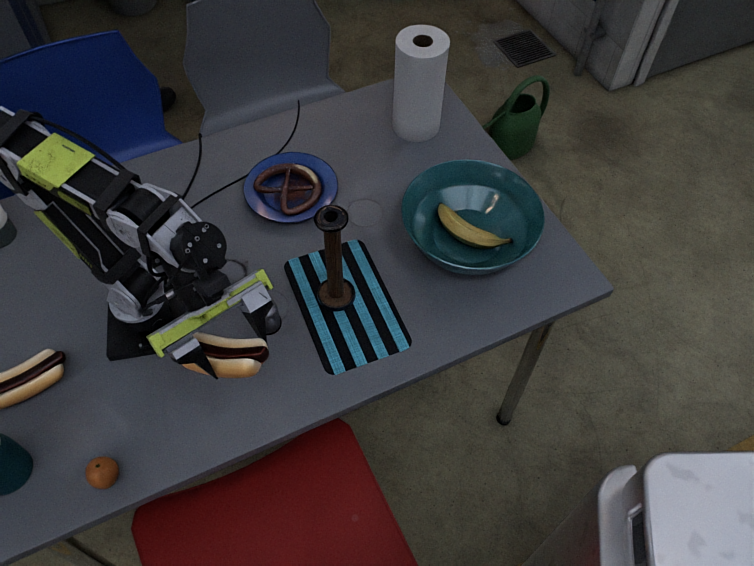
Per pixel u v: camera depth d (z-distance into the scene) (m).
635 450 1.875
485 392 1.968
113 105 1.762
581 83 2.761
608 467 1.846
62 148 0.913
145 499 1.067
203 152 1.496
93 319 1.247
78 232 1.027
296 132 1.536
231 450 1.109
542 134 2.587
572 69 2.812
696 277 2.214
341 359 1.205
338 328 1.242
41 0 2.996
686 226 2.337
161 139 1.852
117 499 1.061
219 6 1.741
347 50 2.862
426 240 1.338
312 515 1.321
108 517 1.056
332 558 1.278
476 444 1.878
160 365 1.195
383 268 1.323
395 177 1.461
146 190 0.881
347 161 1.487
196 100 2.669
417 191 1.356
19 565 1.682
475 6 3.055
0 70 1.568
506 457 1.858
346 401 1.161
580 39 2.777
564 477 1.829
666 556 0.795
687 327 2.104
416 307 1.272
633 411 1.941
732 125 2.631
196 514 1.313
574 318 2.117
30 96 1.645
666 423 1.922
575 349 2.054
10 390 1.123
